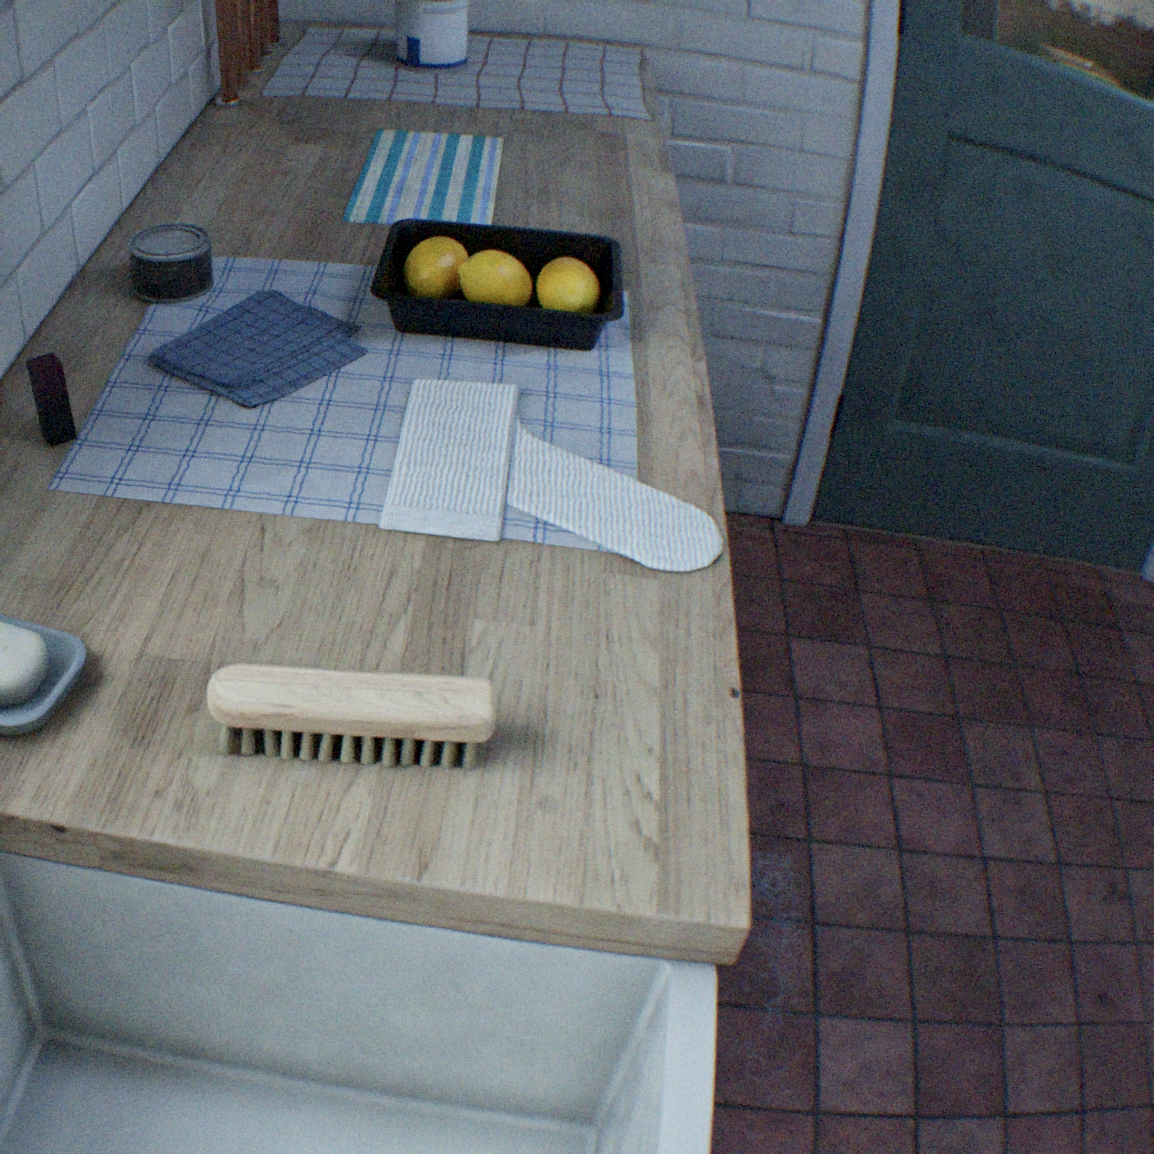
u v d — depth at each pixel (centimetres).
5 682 79.3
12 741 79.5
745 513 235.0
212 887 74.0
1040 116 164.1
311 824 72.5
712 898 65.4
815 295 202.3
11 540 95.4
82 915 79.8
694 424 100.4
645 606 84.0
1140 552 206.1
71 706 81.5
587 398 104.1
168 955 80.0
